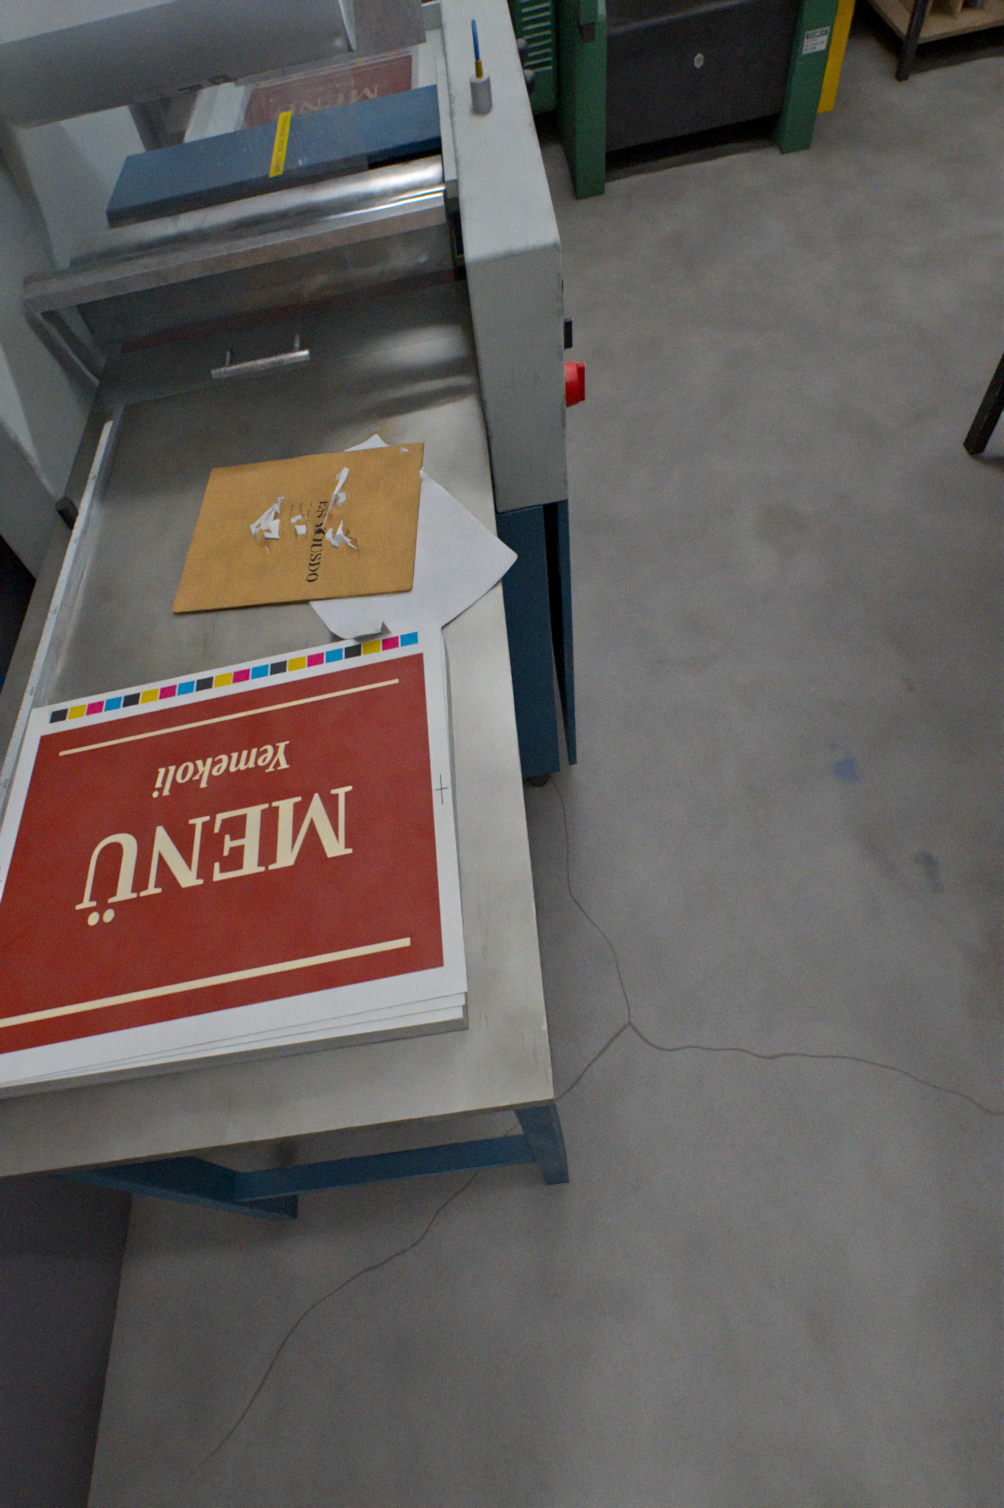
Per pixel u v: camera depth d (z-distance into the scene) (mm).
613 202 2791
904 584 1764
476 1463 1106
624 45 2534
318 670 714
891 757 1556
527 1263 1217
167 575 857
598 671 1766
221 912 605
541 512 1034
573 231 2732
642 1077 1327
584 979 1424
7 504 944
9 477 915
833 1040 1313
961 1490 1021
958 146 2644
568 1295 1189
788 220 2570
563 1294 1190
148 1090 576
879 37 3133
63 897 632
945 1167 1200
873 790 1527
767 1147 1249
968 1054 1273
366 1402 1159
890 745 1569
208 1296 1258
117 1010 577
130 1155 555
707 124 2732
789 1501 1039
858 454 1989
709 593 1833
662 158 2898
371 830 622
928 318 2216
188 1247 1298
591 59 2513
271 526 860
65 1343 1138
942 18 2874
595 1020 1385
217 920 602
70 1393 1136
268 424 970
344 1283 1240
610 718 1699
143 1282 1282
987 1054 1269
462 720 702
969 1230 1157
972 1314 1108
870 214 2518
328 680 706
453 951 562
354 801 638
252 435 964
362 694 692
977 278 2274
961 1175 1192
